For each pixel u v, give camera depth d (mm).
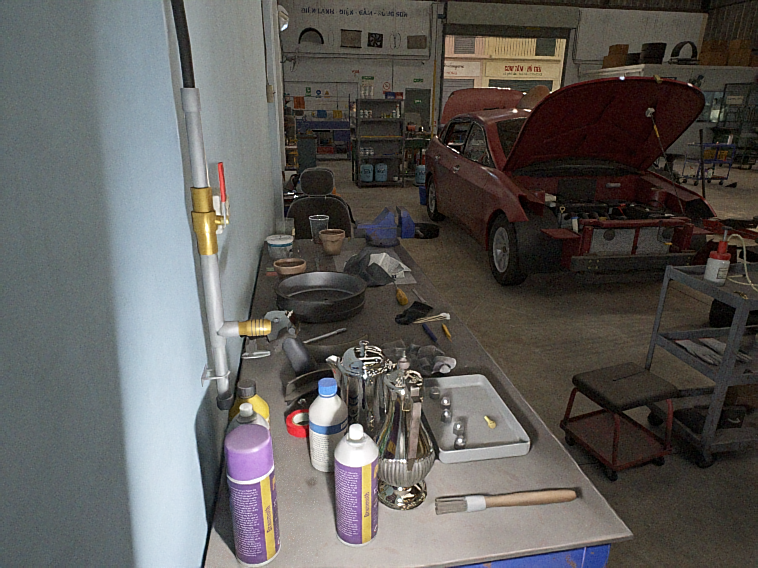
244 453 648
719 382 1978
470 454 920
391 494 825
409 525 787
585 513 813
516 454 939
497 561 776
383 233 2339
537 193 4132
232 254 1274
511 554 741
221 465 953
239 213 1483
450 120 6266
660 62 14852
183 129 768
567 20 16716
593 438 2243
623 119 4162
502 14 16304
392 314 1581
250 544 699
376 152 9645
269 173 3511
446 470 906
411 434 729
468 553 738
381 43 16386
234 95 1511
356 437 708
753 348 2280
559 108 3880
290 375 1220
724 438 2177
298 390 1106
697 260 3367
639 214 4123
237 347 1280
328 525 785
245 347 1358
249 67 2163
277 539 729
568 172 4516
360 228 2313
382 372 919
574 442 2293
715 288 1979
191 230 789
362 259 1946
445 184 5890
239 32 1779
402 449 779
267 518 697
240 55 1773
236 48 1644
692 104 3954
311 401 1113
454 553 738
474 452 920
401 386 759
